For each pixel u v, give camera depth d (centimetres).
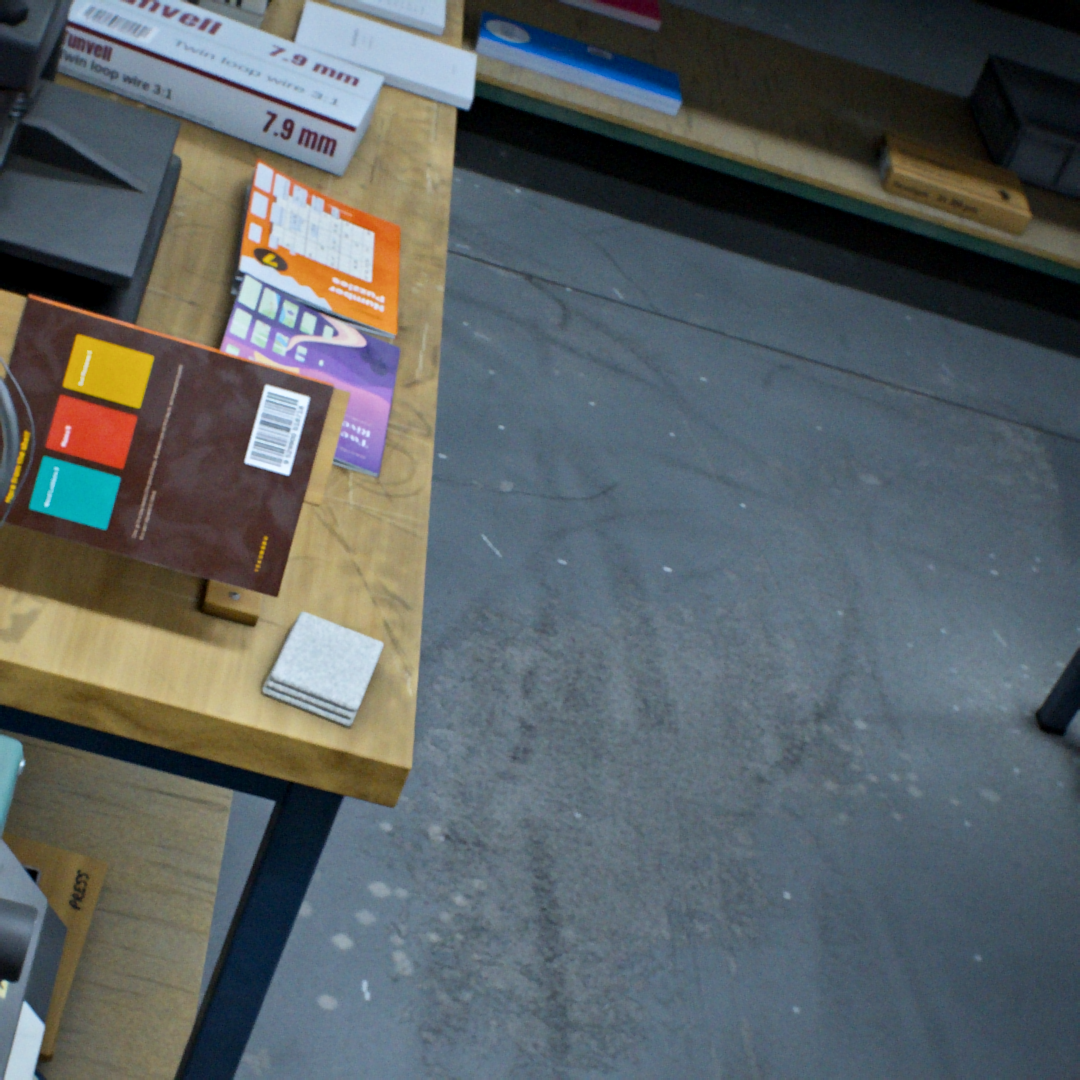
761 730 317.0
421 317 194.5
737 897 286.1
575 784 294.4
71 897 216.5
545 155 454.0
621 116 423.4
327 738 145.3
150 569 153.9
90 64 209.8
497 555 332.0
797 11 575.4
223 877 260.6
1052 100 487.6
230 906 257.2
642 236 437.1
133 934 218.5
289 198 200.6
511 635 316.9
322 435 145.5
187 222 195.3
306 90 211.1
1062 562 383.5
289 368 178.3
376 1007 251.6
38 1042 121.0
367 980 254.5
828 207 477.5
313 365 180.3
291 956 253.8
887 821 308.9
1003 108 489.3
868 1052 270.4
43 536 153.2
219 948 251.4
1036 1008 286.6
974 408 421.1
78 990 210.6
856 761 318.0
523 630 318.7
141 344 143.7
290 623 153.9
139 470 143.4
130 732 145.1
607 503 353.4
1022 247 435.0
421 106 230.6
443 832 278.8
